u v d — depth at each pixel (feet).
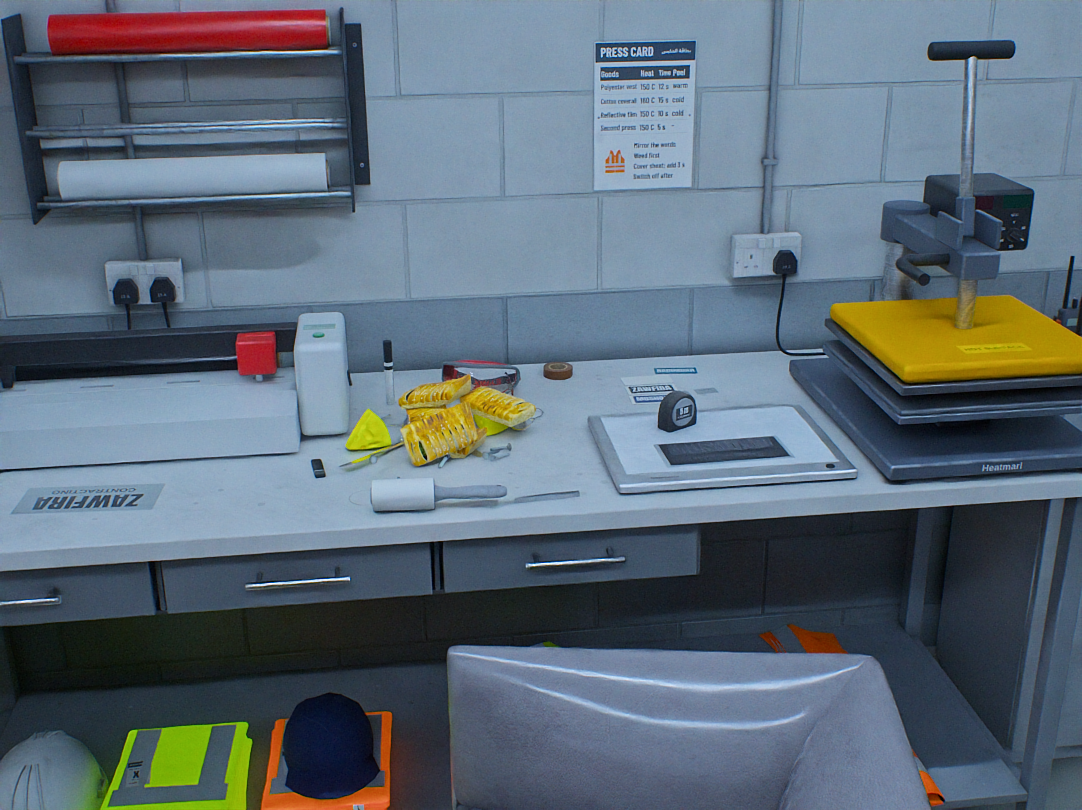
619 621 9.964
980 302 7.919
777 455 7.278
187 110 8.126
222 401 7.617
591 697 6.415
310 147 8.313
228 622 9.513
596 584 9.813
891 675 9.404
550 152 8.533
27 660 9.409
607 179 8.641
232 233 8.451
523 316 8.934
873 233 9.052
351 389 8.557
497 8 8.147
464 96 8.323
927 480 7.136
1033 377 6.987
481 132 8.423
